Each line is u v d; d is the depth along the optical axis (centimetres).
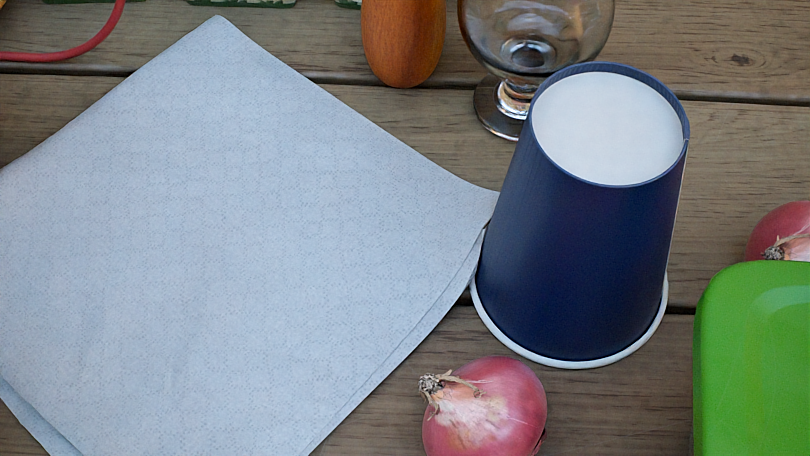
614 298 44.6
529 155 41.1
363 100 55.9
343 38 58.2
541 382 47.7
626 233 41.4
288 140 54.0
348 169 53.1
